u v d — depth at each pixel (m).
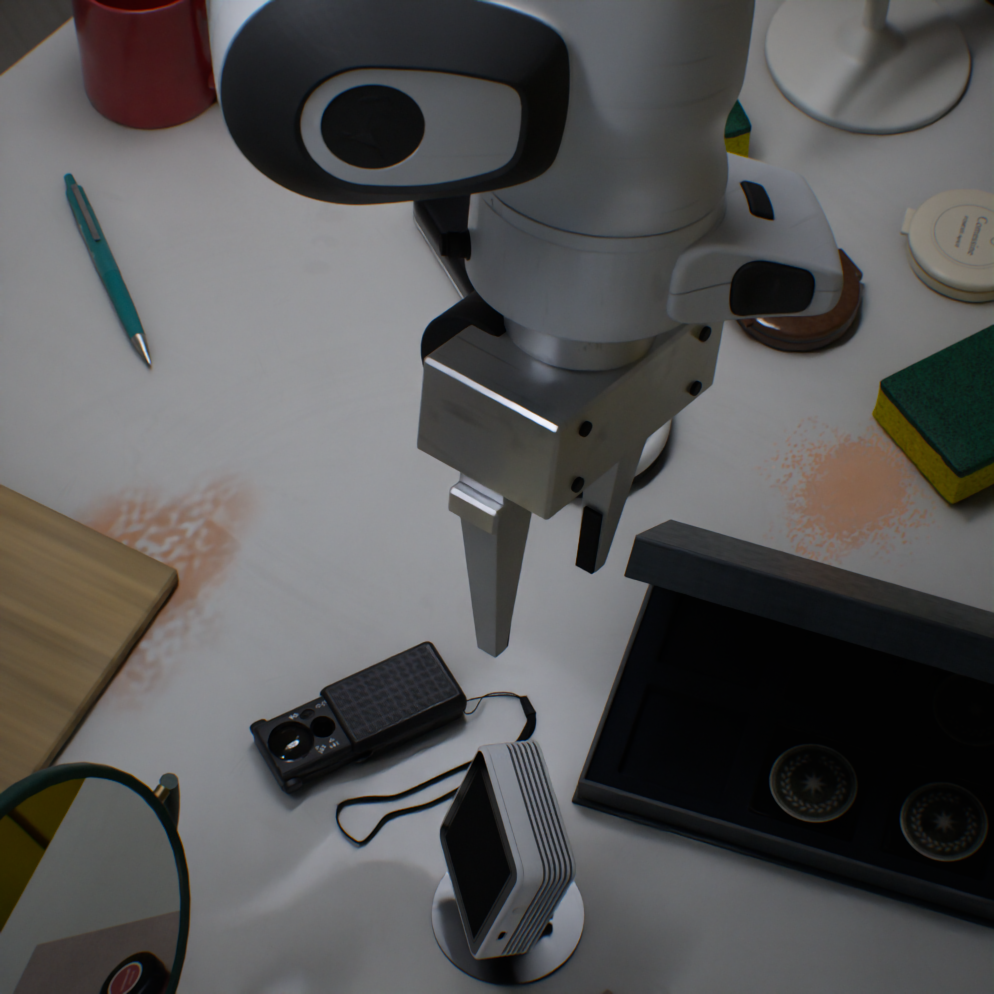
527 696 1.274
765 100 1.484
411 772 1.250
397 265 1.415
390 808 1.240
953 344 1.356
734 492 1.340
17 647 1.269
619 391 0.935
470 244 0.918
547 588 1.307
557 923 1.207
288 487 1.336
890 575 1.315
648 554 1.170
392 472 1.343
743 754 1.239
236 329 1.390
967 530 1.330
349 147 0.826
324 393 1.368
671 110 0.844
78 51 1.495
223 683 1.274
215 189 1.441
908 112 1.471
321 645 1.287
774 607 1.161
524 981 1.191
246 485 1.337
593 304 0.894
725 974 1.197
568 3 0.817
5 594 1.285
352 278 1.409
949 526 1.331
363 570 1.311
